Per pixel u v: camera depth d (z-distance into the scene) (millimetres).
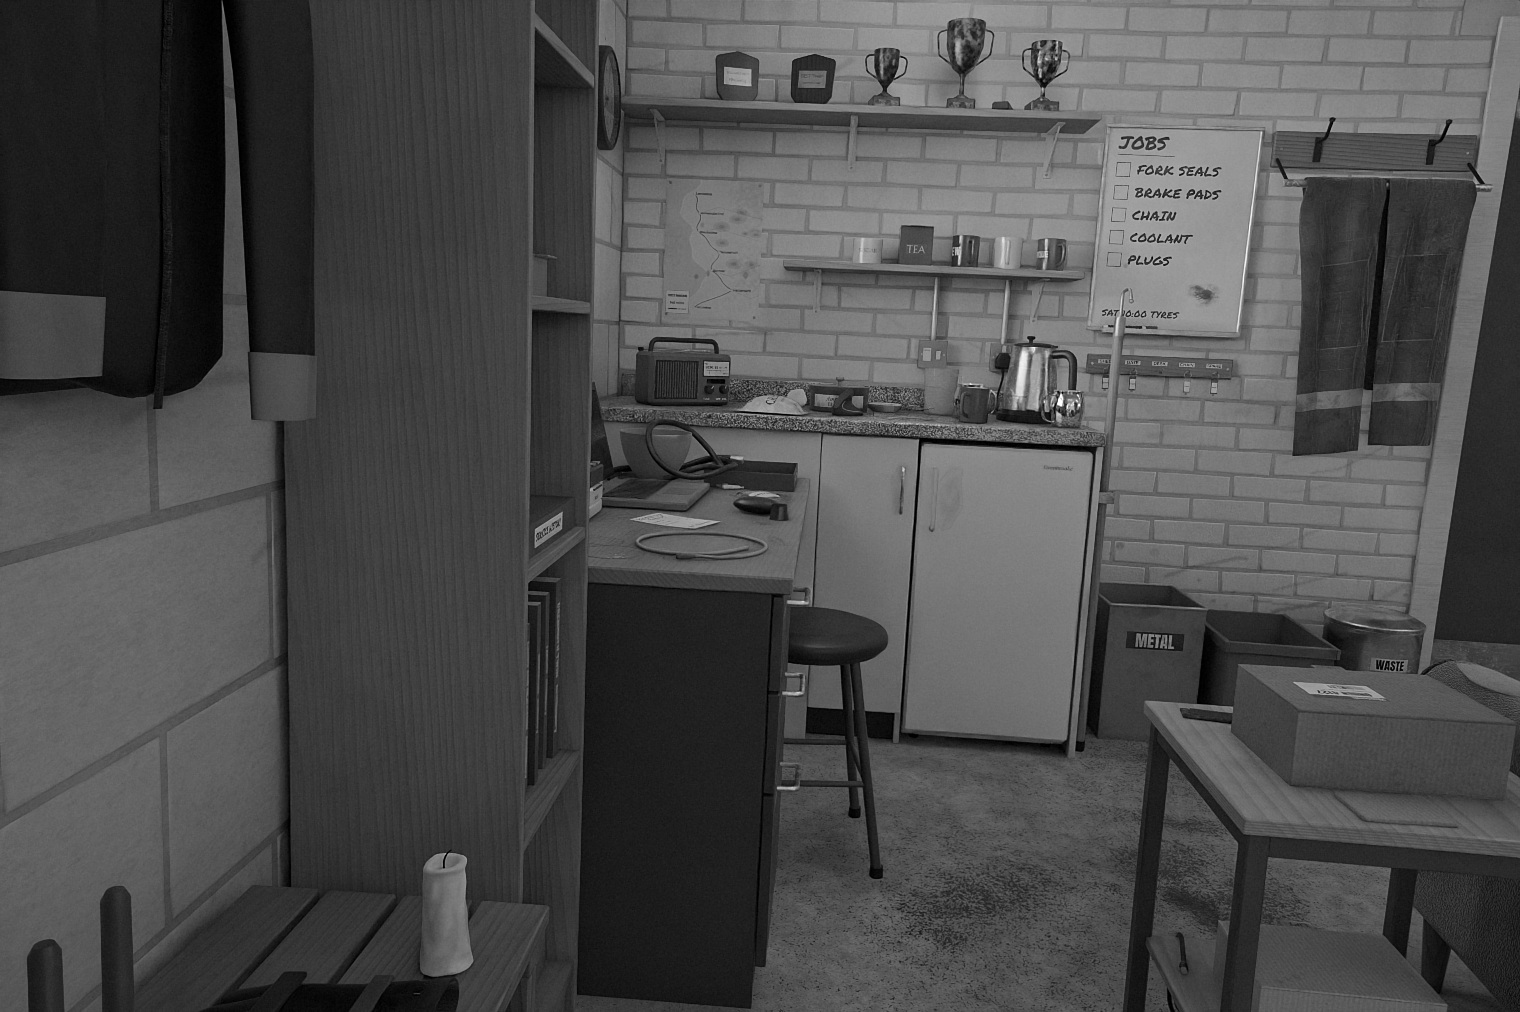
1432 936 2007
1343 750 1460
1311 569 3459
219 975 1150
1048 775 2925
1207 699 3244
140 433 1110
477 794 1414
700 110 3209
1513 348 3488
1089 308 3366
